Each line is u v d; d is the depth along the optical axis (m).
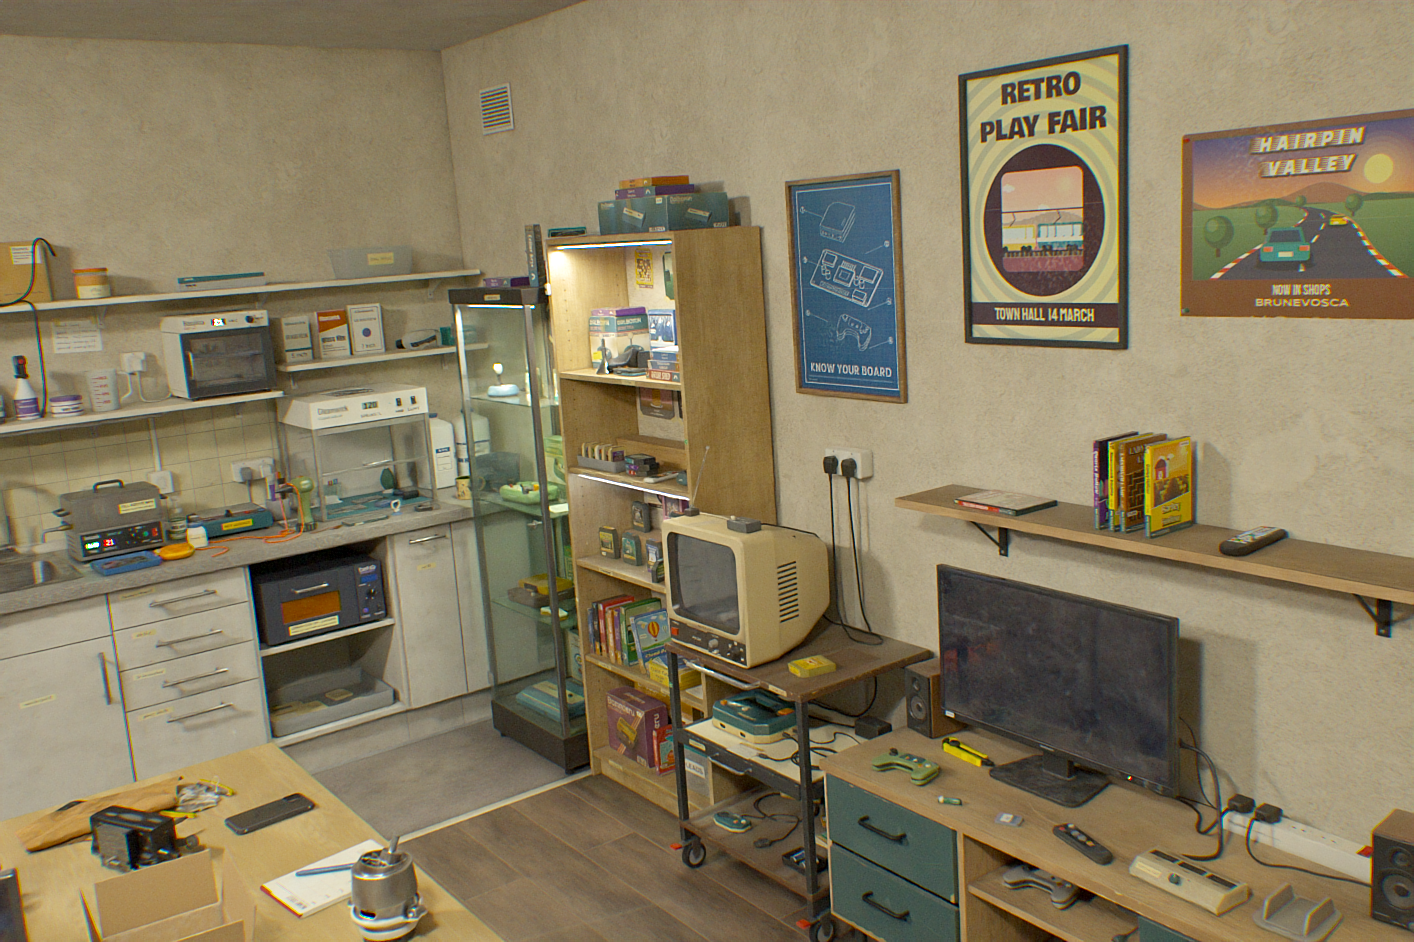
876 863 3.221
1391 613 2.393
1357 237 2.326
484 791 4.291
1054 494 2.973
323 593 4.809
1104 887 2.458
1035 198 2.876
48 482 4.392
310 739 4.517
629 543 4.068
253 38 4.512
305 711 4.579
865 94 3.247
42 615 3.904
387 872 1.982
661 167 4.003
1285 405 2.489
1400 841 2.232
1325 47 2.320
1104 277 2.765
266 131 4.697
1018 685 2.927
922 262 3.184
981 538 3.179
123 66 4.396
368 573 4.537
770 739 3.435
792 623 3.355
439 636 4.697
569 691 4.612
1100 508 2.667
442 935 2.026
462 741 4.731
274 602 4.349
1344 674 2.486
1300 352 2.448
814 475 3.654
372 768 4.546
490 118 4.809
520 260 4.827
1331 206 2.354
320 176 4.831
